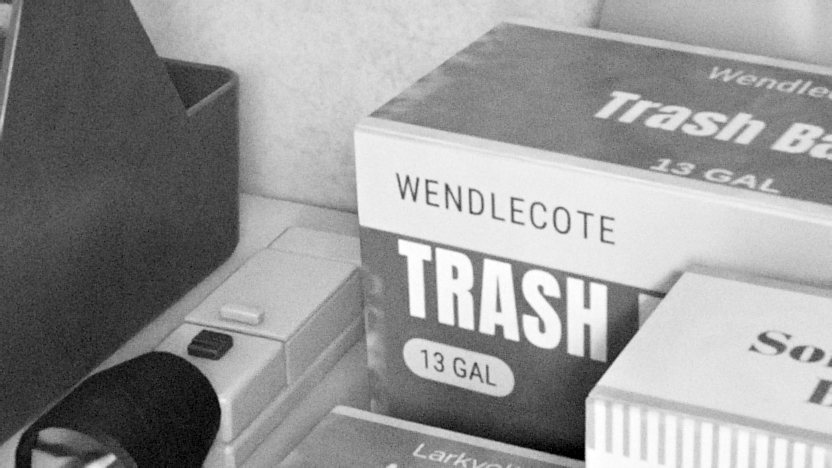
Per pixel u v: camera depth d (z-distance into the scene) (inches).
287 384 25.31
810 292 18.36
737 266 19.51
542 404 21.43
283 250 27.18
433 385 22.09
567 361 21.03
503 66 22.47
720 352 17.46
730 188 19.46
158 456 22.36
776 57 23.18
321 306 25.86
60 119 24.56
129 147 26.03
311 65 30.48
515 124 21.03
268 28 30.55
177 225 27.57
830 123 20.74
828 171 19.72
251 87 31.16
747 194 19.33
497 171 20.49
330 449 20.71
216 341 24.66
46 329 25.18
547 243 20.54
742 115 21.01
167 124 26.76
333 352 26.33
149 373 23.10
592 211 20.10
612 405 16.86
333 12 29.90
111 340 26.65
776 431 16.30
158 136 26.61
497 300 21.17
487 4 28.67
